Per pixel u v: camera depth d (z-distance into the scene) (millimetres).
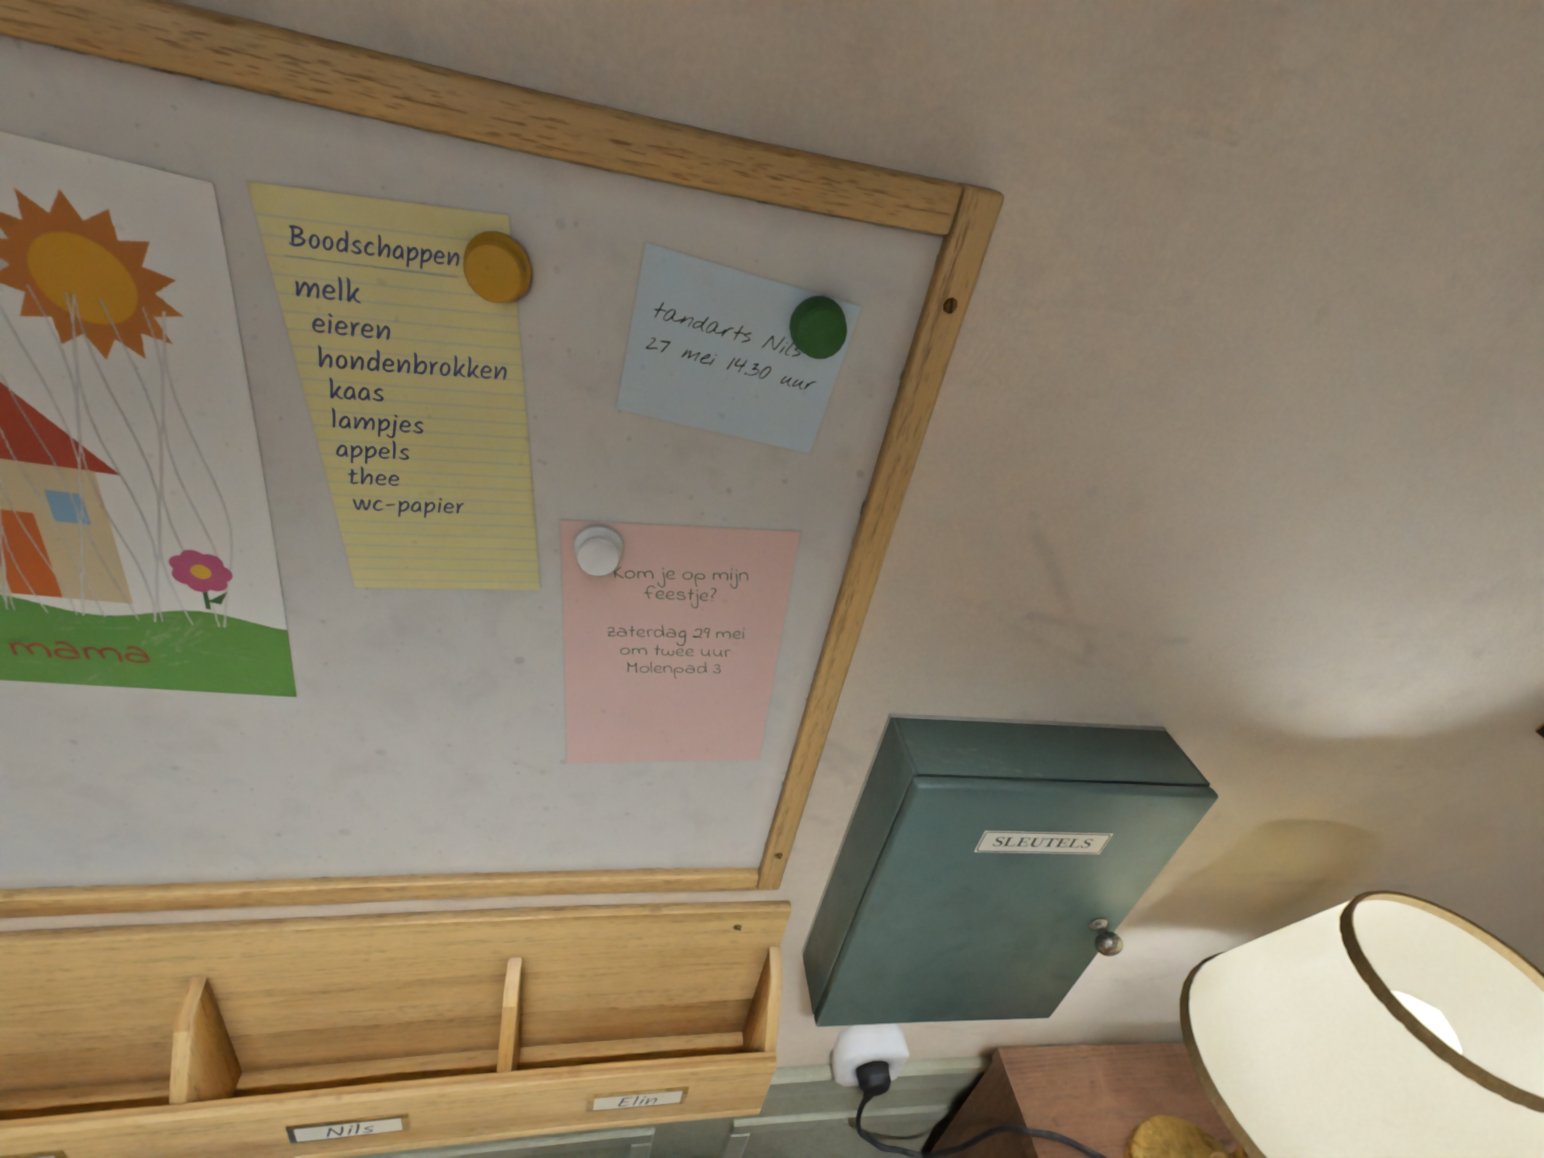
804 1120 995
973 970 685
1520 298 450
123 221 326
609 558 433
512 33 315
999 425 449
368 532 422
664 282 366
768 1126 989
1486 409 491
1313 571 554
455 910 650
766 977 735
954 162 364
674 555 457
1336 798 730
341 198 330
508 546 438
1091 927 661
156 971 618
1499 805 770
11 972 593
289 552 423
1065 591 534
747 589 480
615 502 432
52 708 462
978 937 653
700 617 488
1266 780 699
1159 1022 976
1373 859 803
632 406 399
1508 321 457
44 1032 641
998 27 337
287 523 413
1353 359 457
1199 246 405
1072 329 421
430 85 305
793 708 550
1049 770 563
